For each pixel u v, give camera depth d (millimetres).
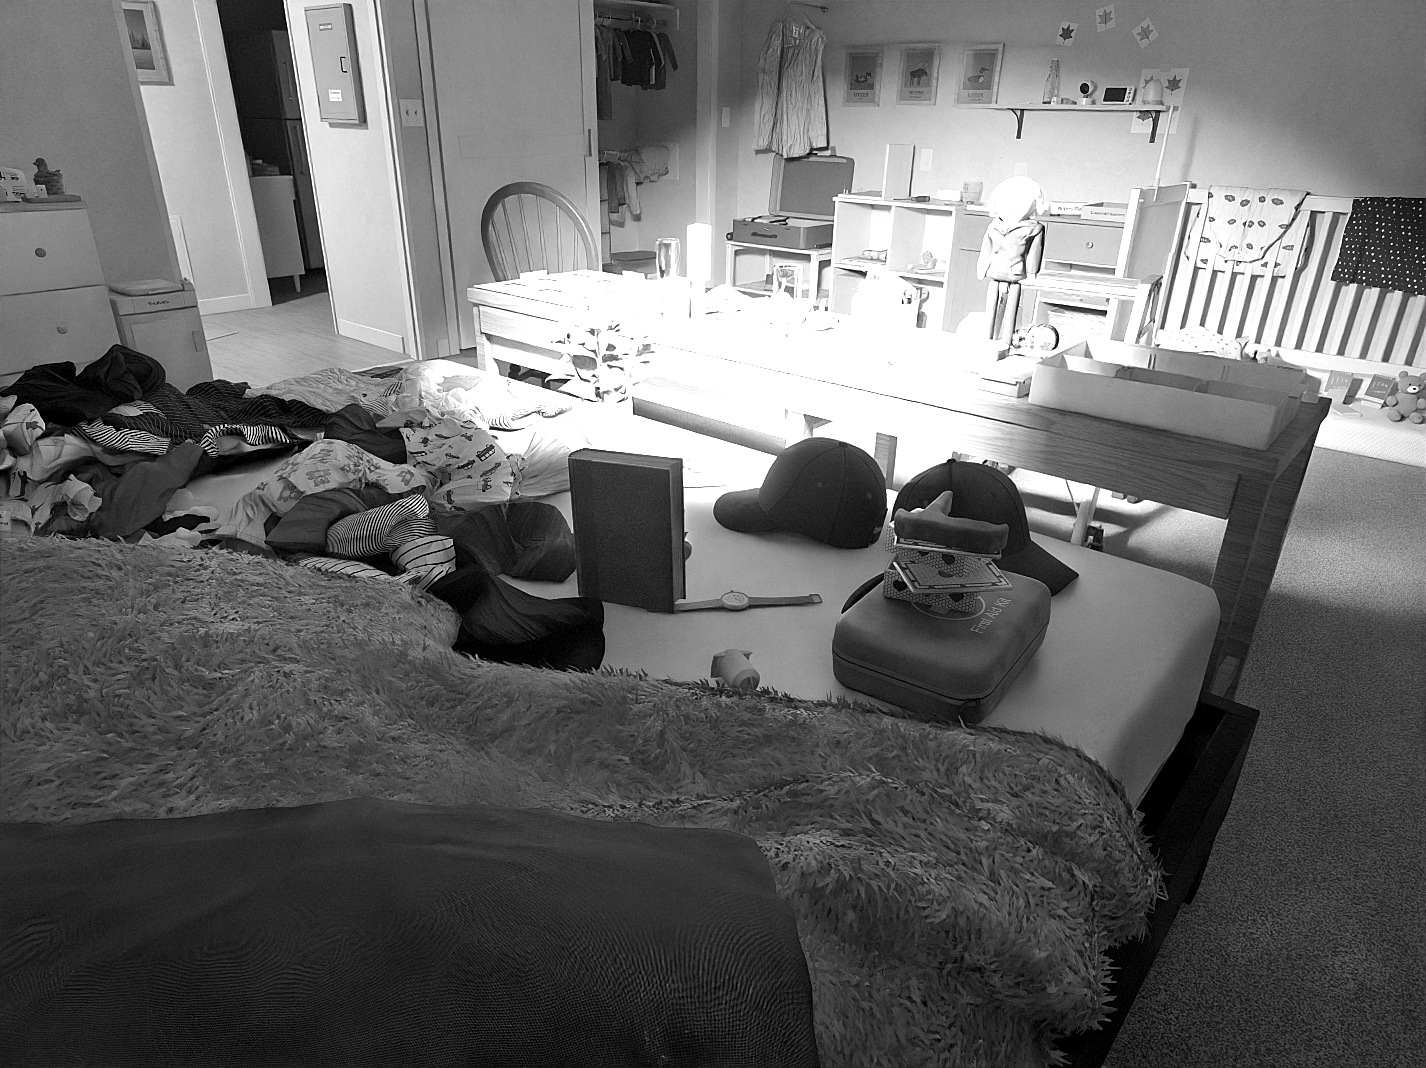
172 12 5015
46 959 318
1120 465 1453
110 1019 291
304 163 6647
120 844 416
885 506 1393
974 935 631
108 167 3414
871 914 640
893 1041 608
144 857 391
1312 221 4128
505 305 2341
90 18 3248
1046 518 2956
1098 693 1040
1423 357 3903
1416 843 1646
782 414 1901
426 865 385
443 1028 300
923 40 5007
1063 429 1491
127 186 3477
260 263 5724
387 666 802
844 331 2022
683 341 1978
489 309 2396
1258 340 4411
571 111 4948
